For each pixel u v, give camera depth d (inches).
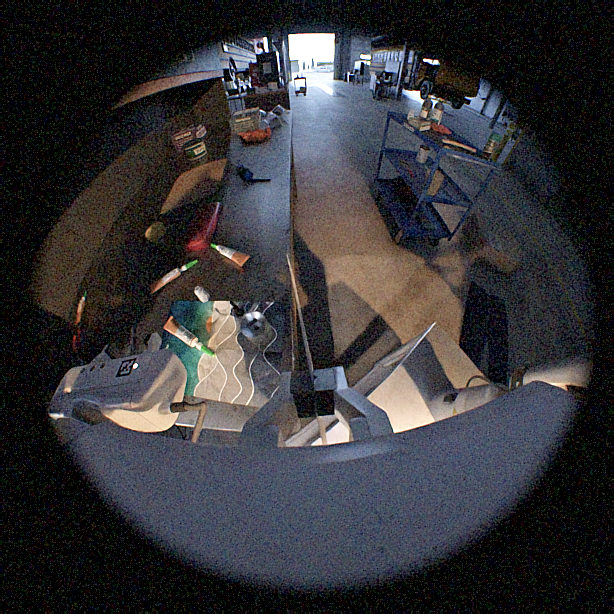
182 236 17.24
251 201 18.94
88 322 13.30
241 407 10.71
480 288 52.45
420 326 48.08
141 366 5.81
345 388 3.04
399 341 46.63
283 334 12.63
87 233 15.97
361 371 43.94
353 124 123.90
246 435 2.26
